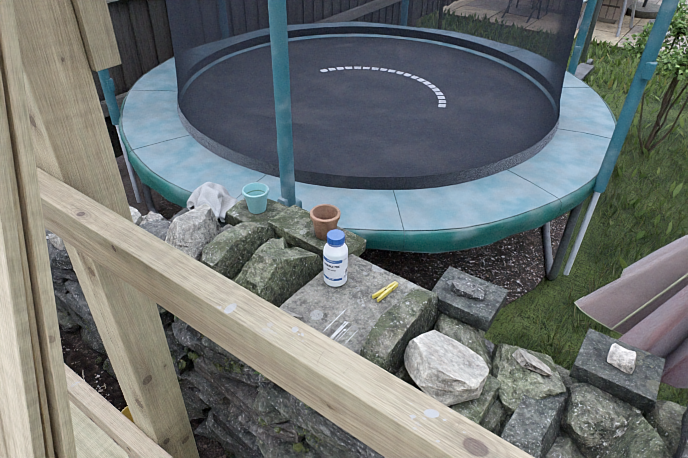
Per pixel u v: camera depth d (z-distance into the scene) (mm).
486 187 1995
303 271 1277
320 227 1332
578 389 1015
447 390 978
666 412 967
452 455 496
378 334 1041
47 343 577
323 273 1272
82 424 1622
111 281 1027
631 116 1863
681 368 1107
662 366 1020
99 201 937
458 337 1118
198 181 1988
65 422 635
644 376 1001
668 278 1162
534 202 1913
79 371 2011
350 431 592
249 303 651
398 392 551
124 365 1183
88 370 2017
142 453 1330
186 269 699
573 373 1033
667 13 1649
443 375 970
